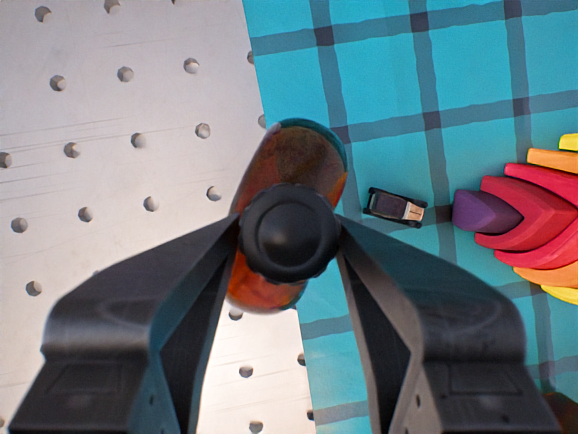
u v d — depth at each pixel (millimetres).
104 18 305
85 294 76
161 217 323
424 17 331
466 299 76
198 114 319
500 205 303
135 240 322
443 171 344
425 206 323
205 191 325
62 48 304
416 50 332
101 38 306
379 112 333
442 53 335
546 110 349
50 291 318
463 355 71
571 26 345
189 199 324
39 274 316
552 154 318
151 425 73
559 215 266
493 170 348
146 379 70
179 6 322
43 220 313
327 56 325
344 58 327
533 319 362
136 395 67
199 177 323
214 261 112
